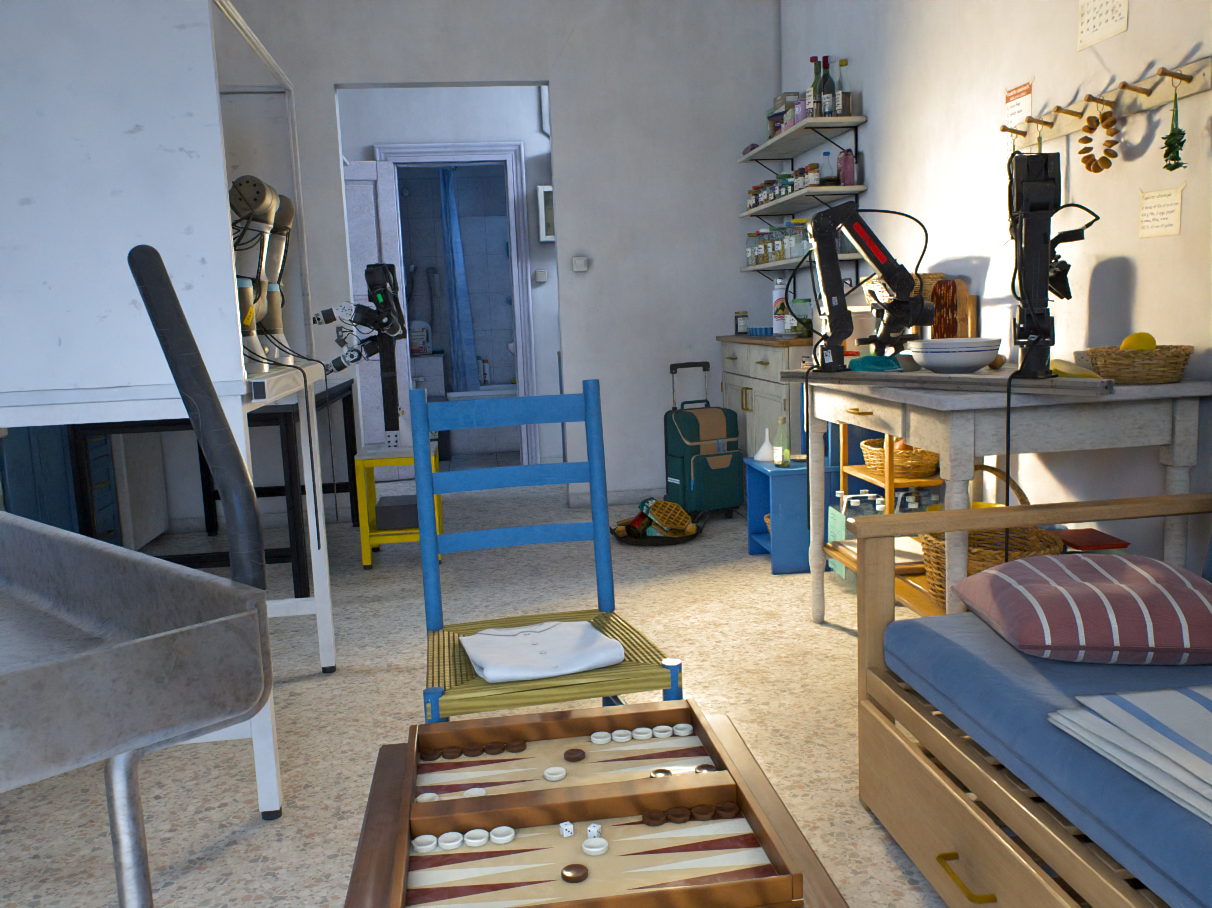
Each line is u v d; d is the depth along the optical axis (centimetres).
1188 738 132.0
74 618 113.0
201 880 191.8
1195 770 121.7
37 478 371.4
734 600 359.9
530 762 135.7
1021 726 148.4
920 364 279.8
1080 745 137.3
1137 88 242.4
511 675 157.7
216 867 196.2
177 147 192.3
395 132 643.3
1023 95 301.0
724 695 272.2
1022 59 300.6
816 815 206.4
